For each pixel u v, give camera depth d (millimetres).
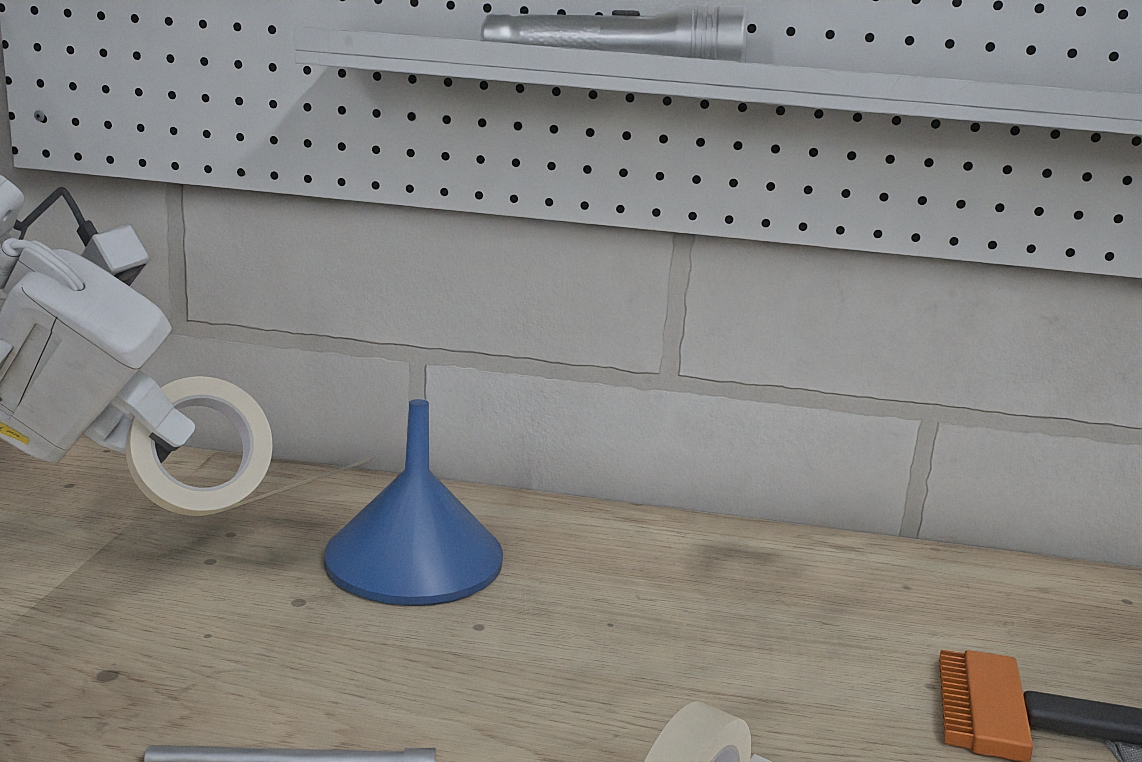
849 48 723
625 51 683
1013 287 780
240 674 619
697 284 811
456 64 666
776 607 731
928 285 788
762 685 645
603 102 756
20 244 560
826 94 642
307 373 878
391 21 759
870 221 756
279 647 646
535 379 852
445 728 586
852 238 761
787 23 724
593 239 811
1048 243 744
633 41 679
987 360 798
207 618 670
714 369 829
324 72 777
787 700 633
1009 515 833
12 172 860
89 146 819
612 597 728
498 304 837
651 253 809
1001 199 739
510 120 769
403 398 873
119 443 678
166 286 872
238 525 785
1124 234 735
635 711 612
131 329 576
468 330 847
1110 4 694
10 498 799
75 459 870
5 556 722
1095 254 742
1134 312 773
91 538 752
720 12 669
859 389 818
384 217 829
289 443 900
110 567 718
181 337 884
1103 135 718
